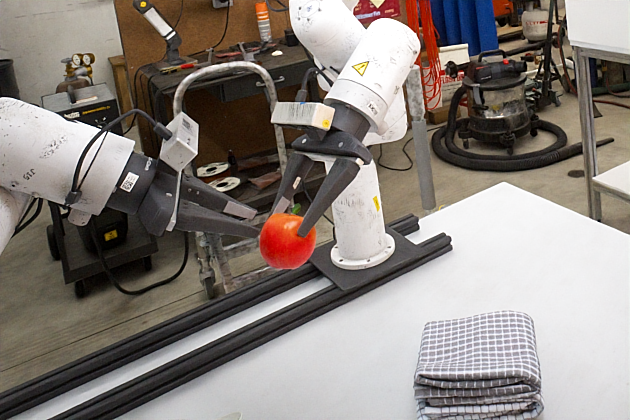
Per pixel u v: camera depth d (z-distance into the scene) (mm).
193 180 696
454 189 3486
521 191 1526
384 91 772
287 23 3991
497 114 3869
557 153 3676
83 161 595
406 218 1398
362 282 1164
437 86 4831
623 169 2952
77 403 989
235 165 3661
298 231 675
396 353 1016
